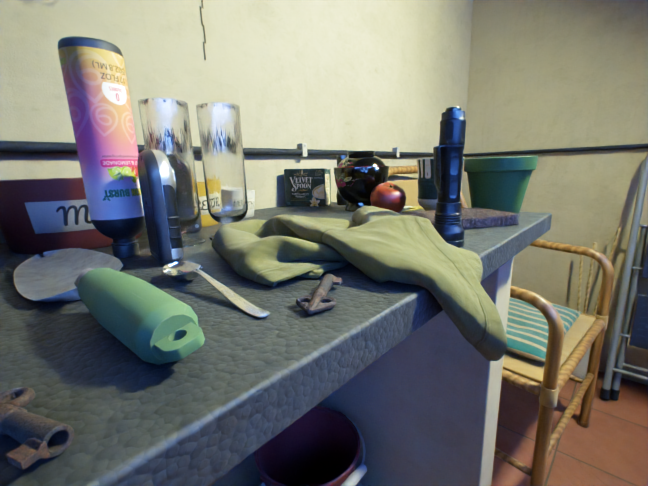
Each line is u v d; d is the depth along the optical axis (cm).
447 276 24.5
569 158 137.8
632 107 122.7
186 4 61.5
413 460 76.6
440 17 130.5
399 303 22.0
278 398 14.7
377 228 28.9
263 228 37.7
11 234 38.6
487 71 151.6
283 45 78.4
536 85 140.6
